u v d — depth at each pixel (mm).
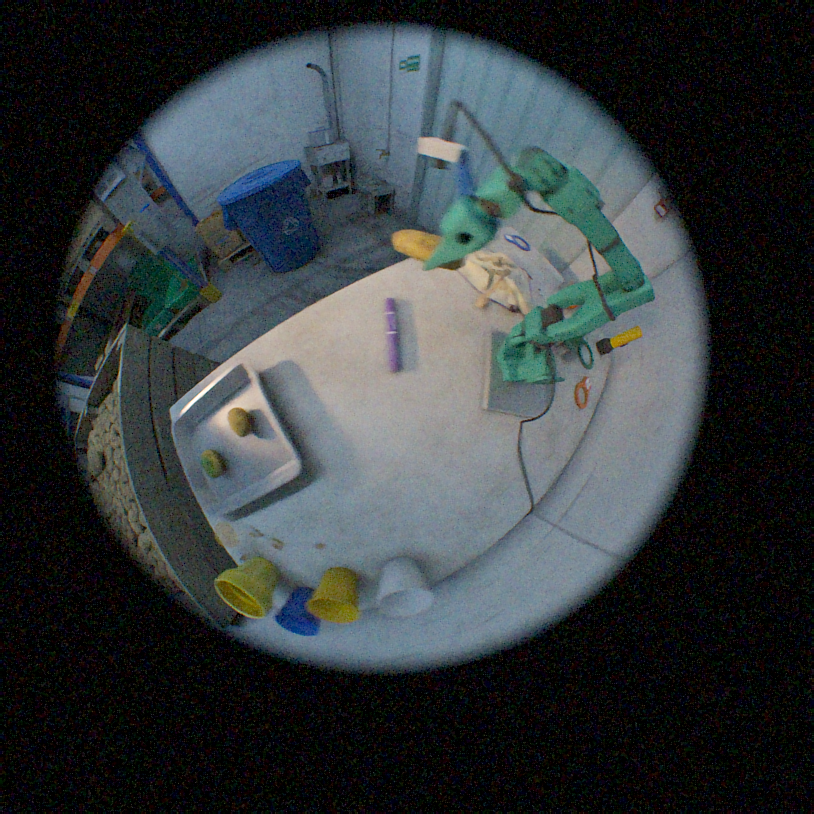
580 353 290
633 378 183
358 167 1657
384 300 325
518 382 262
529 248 409
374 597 130
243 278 1459
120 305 747
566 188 50
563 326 146
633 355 216
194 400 211
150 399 278
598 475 133
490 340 288
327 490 214
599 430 204
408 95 521
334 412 257
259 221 890
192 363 561
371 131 1052
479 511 198
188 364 518
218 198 669
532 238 830
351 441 243
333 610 85
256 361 281
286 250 1228
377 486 219
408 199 1456
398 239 202
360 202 1715
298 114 840
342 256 1522
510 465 224
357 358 287
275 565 145
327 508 203
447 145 84
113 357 217
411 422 254
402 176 1284
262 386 255
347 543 180
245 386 262
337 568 154
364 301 323
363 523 196
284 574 139
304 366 280
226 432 231
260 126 764
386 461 233
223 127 530
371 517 200
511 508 194
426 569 158
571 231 565
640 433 97
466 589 110
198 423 230
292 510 197
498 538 172
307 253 1410
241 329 1261
